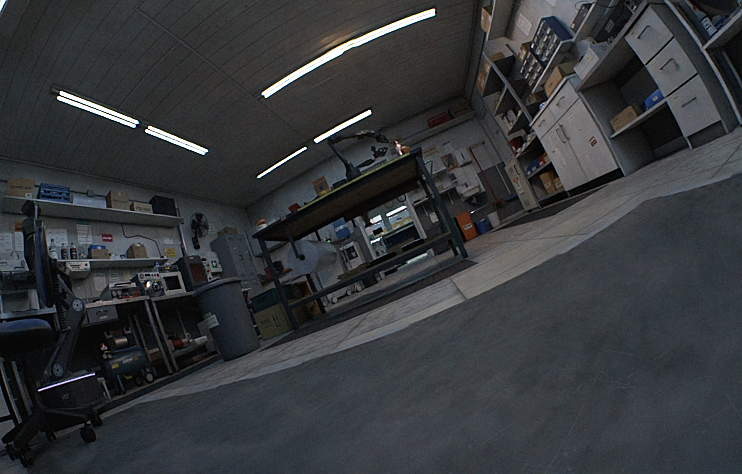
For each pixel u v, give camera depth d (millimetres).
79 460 251
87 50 1026
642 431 88
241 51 2188
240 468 262
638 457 73
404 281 2470
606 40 1190
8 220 976
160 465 279
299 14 2061
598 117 1431
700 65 396
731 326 72
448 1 2434
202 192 4415
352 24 2457
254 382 780
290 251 2369
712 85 383
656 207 456
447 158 5100
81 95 1331
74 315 933
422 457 202
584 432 128
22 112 821
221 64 2211
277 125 3761
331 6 2104
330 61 2941
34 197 1361
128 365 1761
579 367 205
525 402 209
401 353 547
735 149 252
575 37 1337
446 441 211
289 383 639
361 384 461
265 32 2102
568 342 261
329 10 2149
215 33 1808
